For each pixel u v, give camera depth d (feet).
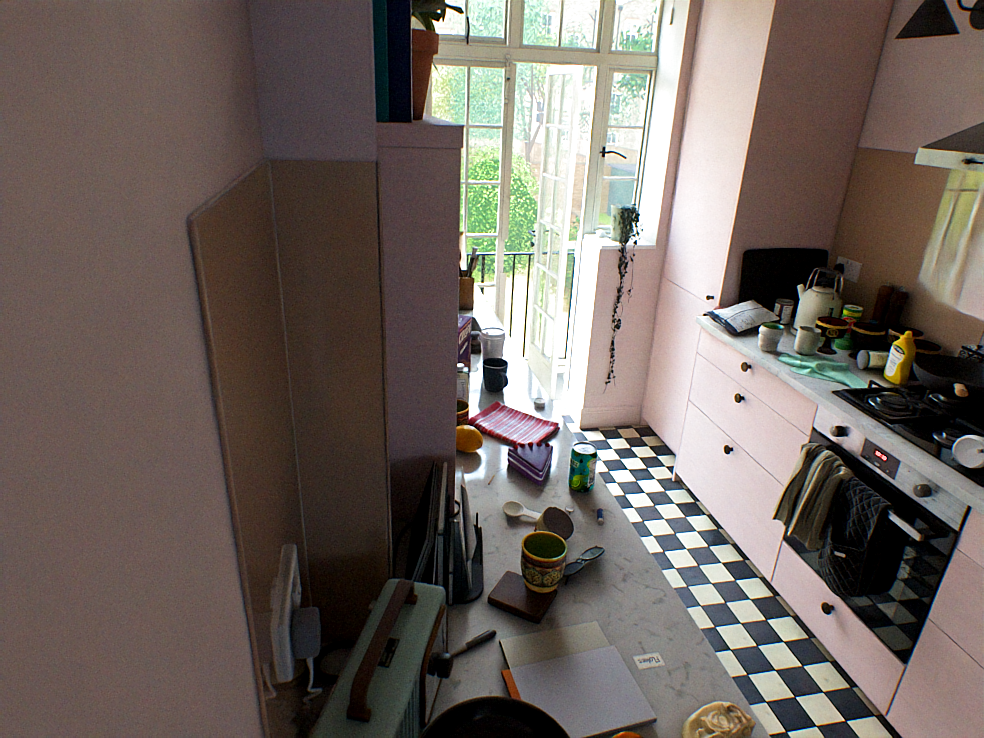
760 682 7.072
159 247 1.175
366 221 2.778
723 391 9.158
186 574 1.251
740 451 8.808
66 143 0.812
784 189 9.143
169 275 1.229
